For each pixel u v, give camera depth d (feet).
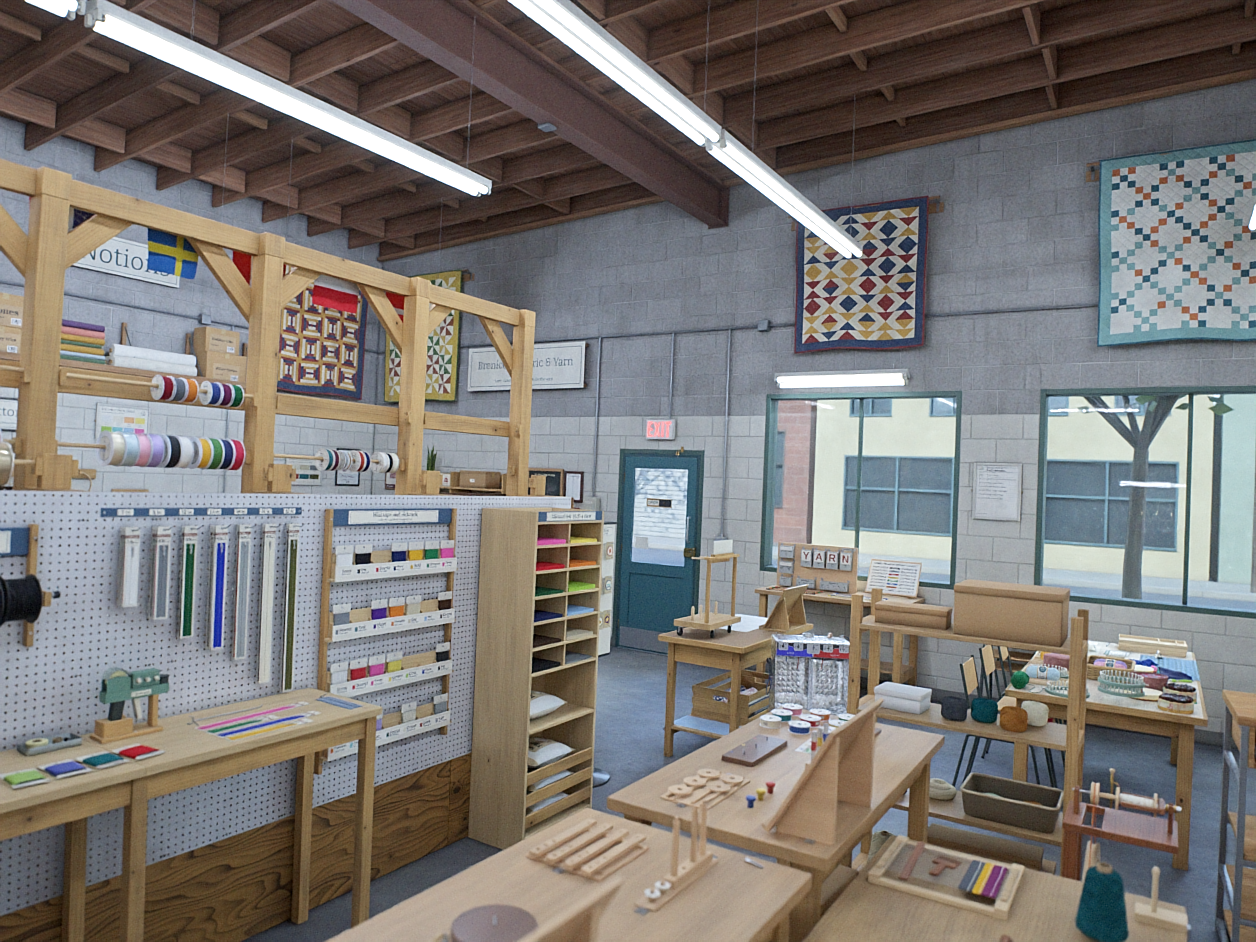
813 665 17.383
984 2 17.777
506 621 13.141
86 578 8.541
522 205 29.907
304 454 33.439
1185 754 13.168
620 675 25.085
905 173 24.548
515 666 13.011
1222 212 20.030
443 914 5.632
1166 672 15.998
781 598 18.819
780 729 10.325
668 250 28.782
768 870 6.494
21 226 24.842
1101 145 21.813
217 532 9.550
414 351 13.640
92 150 26.449
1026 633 10.652
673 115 13.912
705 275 27.988
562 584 13.711
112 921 8.808
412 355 13.643
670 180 25.054
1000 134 23.171
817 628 25.465
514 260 32.466
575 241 30.925
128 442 9.853
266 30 18.553
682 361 28.325
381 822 11.912
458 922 5.404
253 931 10.227
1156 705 13.696
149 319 28.151
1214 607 20.399
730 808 7.726
